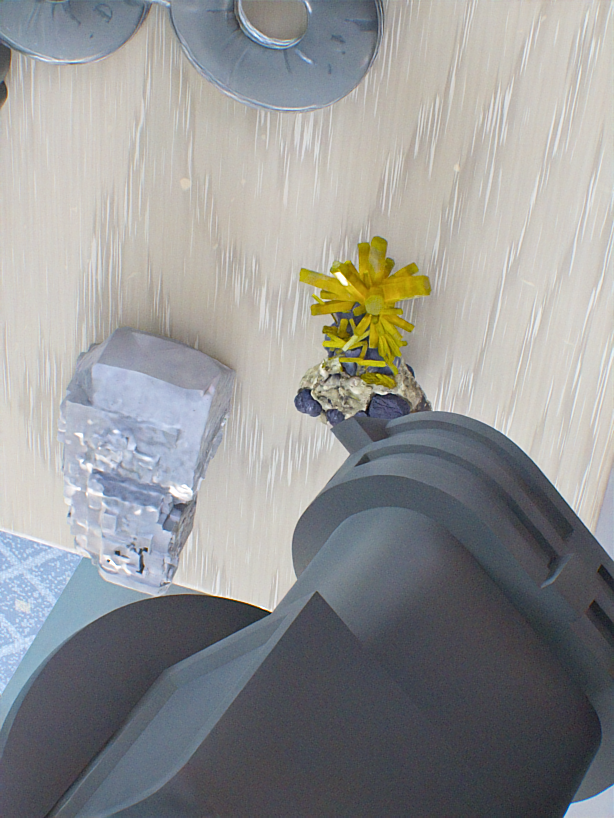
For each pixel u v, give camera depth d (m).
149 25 0.426
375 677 0.087
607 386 0.450
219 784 0.078
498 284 0.441
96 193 0.463
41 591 1.822
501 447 0.101
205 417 0.465
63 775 0.088
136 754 0.088
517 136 0.413
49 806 0.087
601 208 0.418
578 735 0.098
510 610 0.098
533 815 0.092
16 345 0.506
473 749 0.091
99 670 0.092
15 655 1.903
